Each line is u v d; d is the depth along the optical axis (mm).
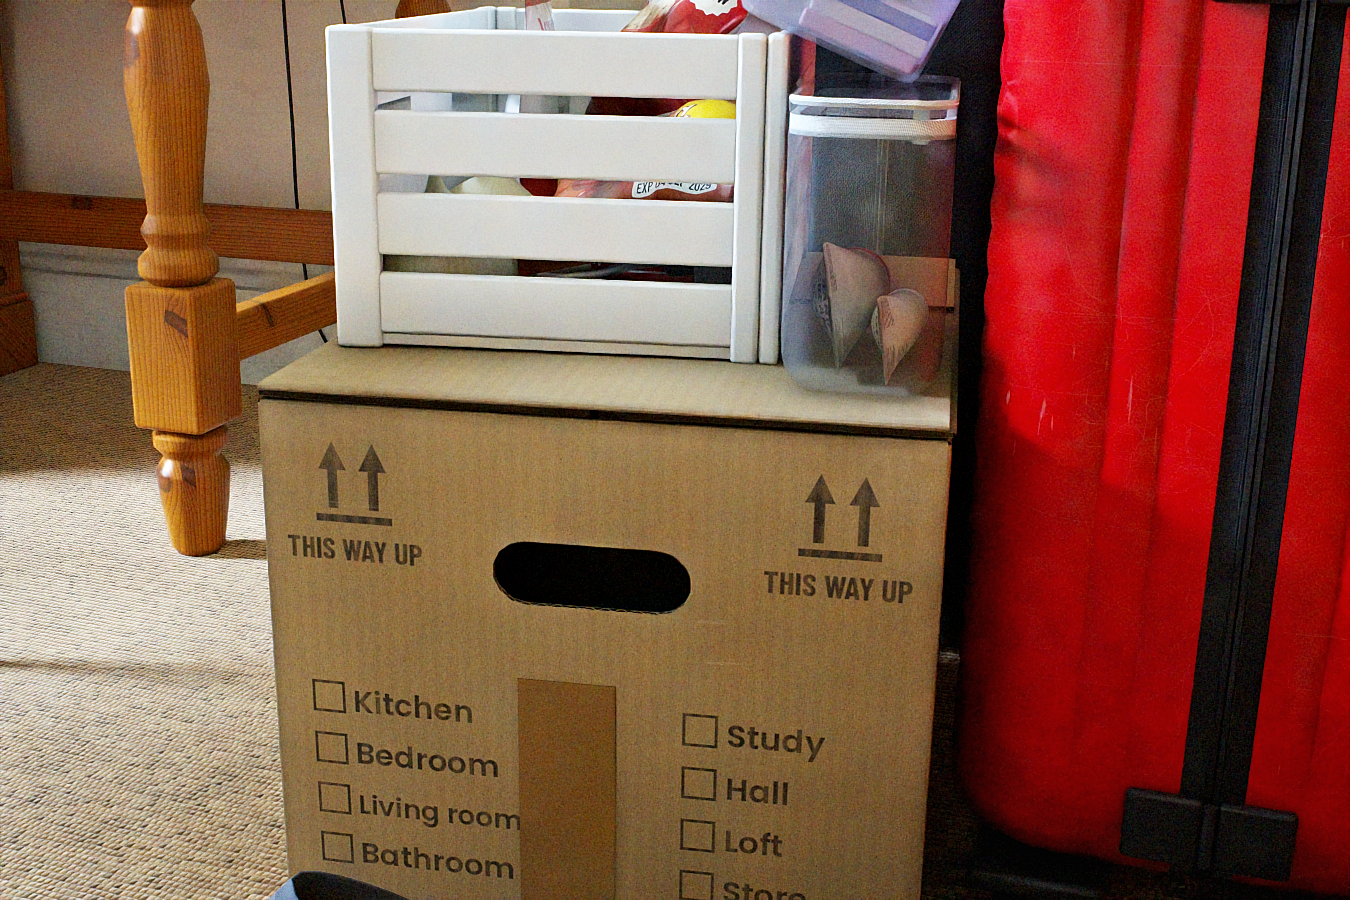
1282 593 726
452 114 793
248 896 904
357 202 809
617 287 806
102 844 953
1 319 1976
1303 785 748
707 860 796
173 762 1052
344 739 811
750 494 738
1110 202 705
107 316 2012
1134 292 712
